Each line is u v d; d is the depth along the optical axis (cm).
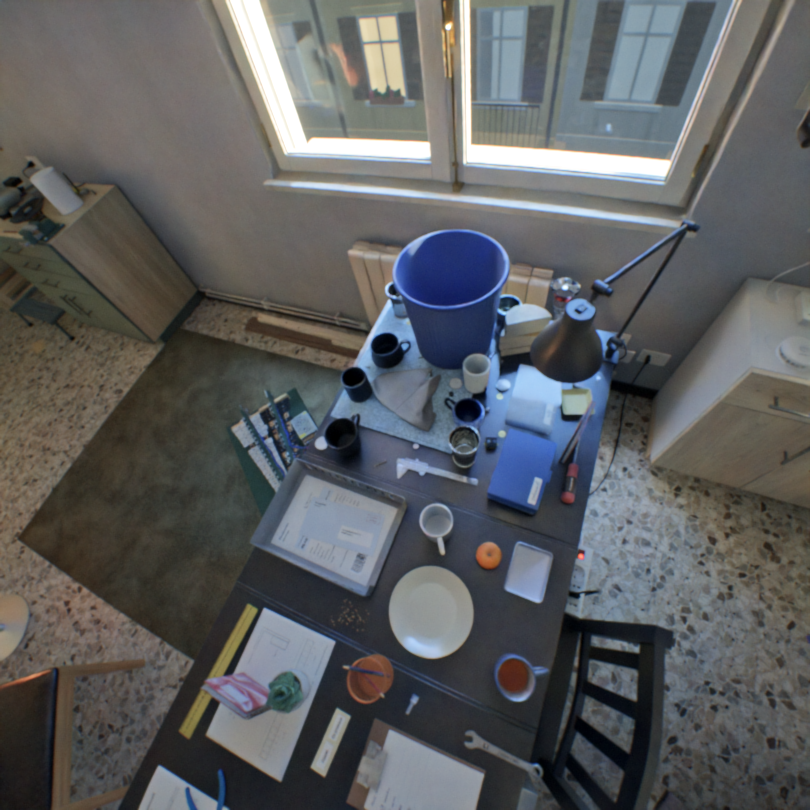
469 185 139.2
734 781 117.4
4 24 139.4
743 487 152.7
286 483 106.8
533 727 76.6
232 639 93.0
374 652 87.5
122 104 155.9
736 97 90.2
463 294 124.1
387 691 83.4
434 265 115.3
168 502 200.2
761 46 80.6
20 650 174.2
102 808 139.1
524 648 83.5
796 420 111.7
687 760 122.4
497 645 84.6
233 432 209.6
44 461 228.7
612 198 124.6
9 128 195.4
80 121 173.0
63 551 195.6
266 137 148.3
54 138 189.9
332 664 87.6
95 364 264.0
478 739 76.4
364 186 149.2
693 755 122.8
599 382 112.4
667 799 116.2
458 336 104.3
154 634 169.1
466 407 110.7
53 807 107.2
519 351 120.8
